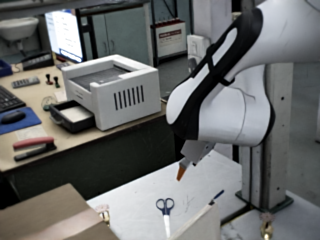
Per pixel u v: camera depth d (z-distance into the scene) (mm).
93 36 2107
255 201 978
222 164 1205
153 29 4753
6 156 1366
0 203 2307
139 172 1648
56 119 1598
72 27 1877
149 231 948
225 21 1372
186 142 810
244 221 954
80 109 1660
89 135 1469
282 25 472
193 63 1392
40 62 2377
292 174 2473
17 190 1432
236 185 1096
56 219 698
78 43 1871
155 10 5093
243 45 499
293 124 3122
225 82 549
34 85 2091
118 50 4330
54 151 1372
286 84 864
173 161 1743
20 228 683
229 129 623
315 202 2199
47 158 1351
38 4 514
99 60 1743
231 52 514
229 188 1086
